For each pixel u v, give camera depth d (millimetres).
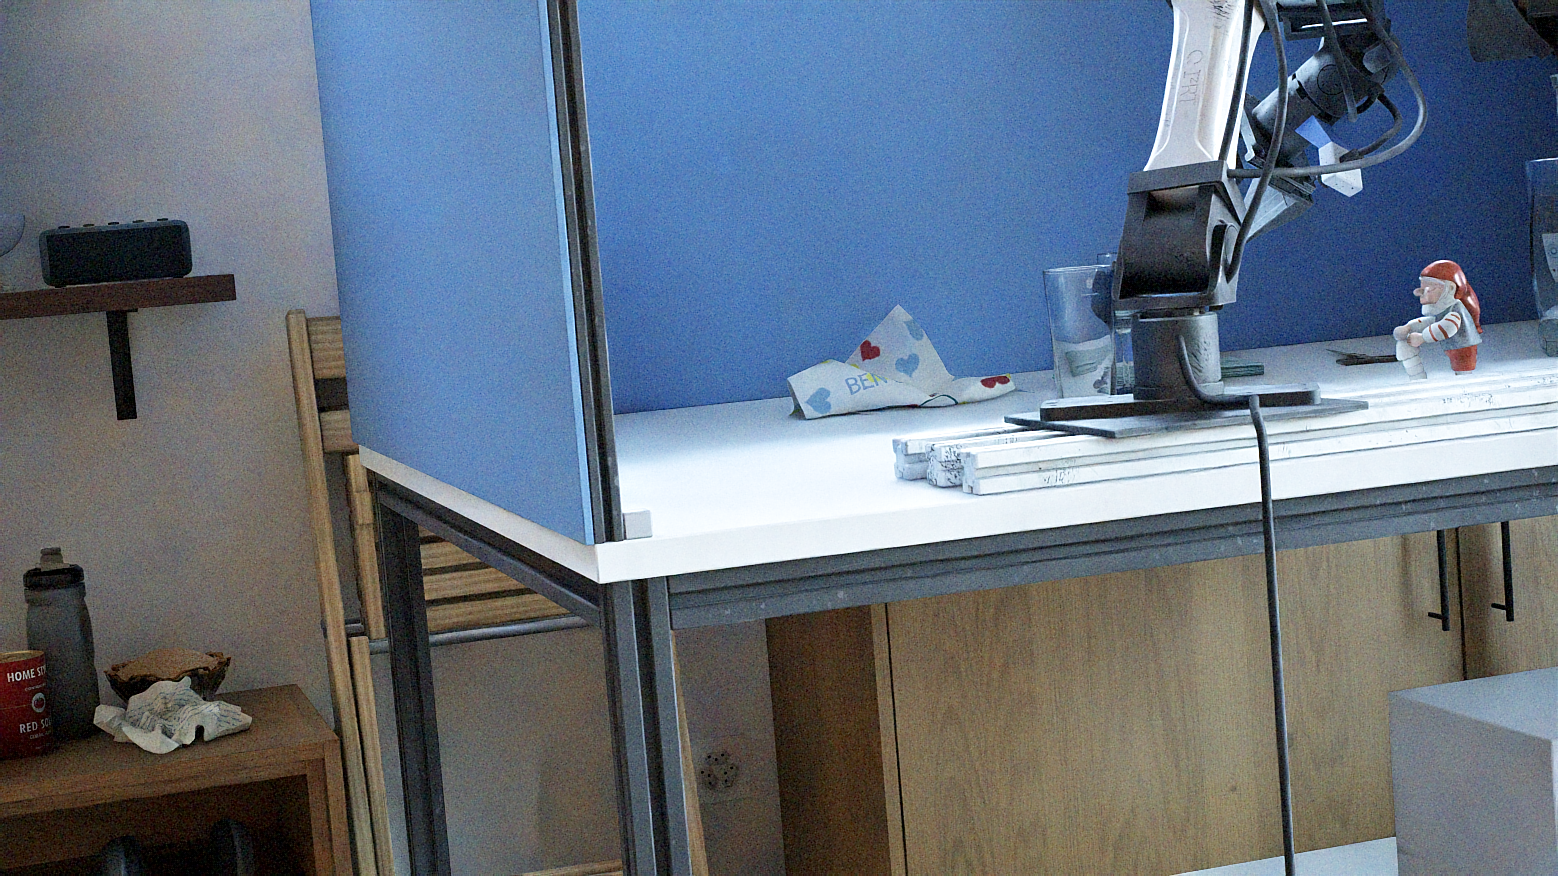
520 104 1610
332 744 2709
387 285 2249
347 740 2959
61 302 2731
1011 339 2824
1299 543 1729
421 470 2171
